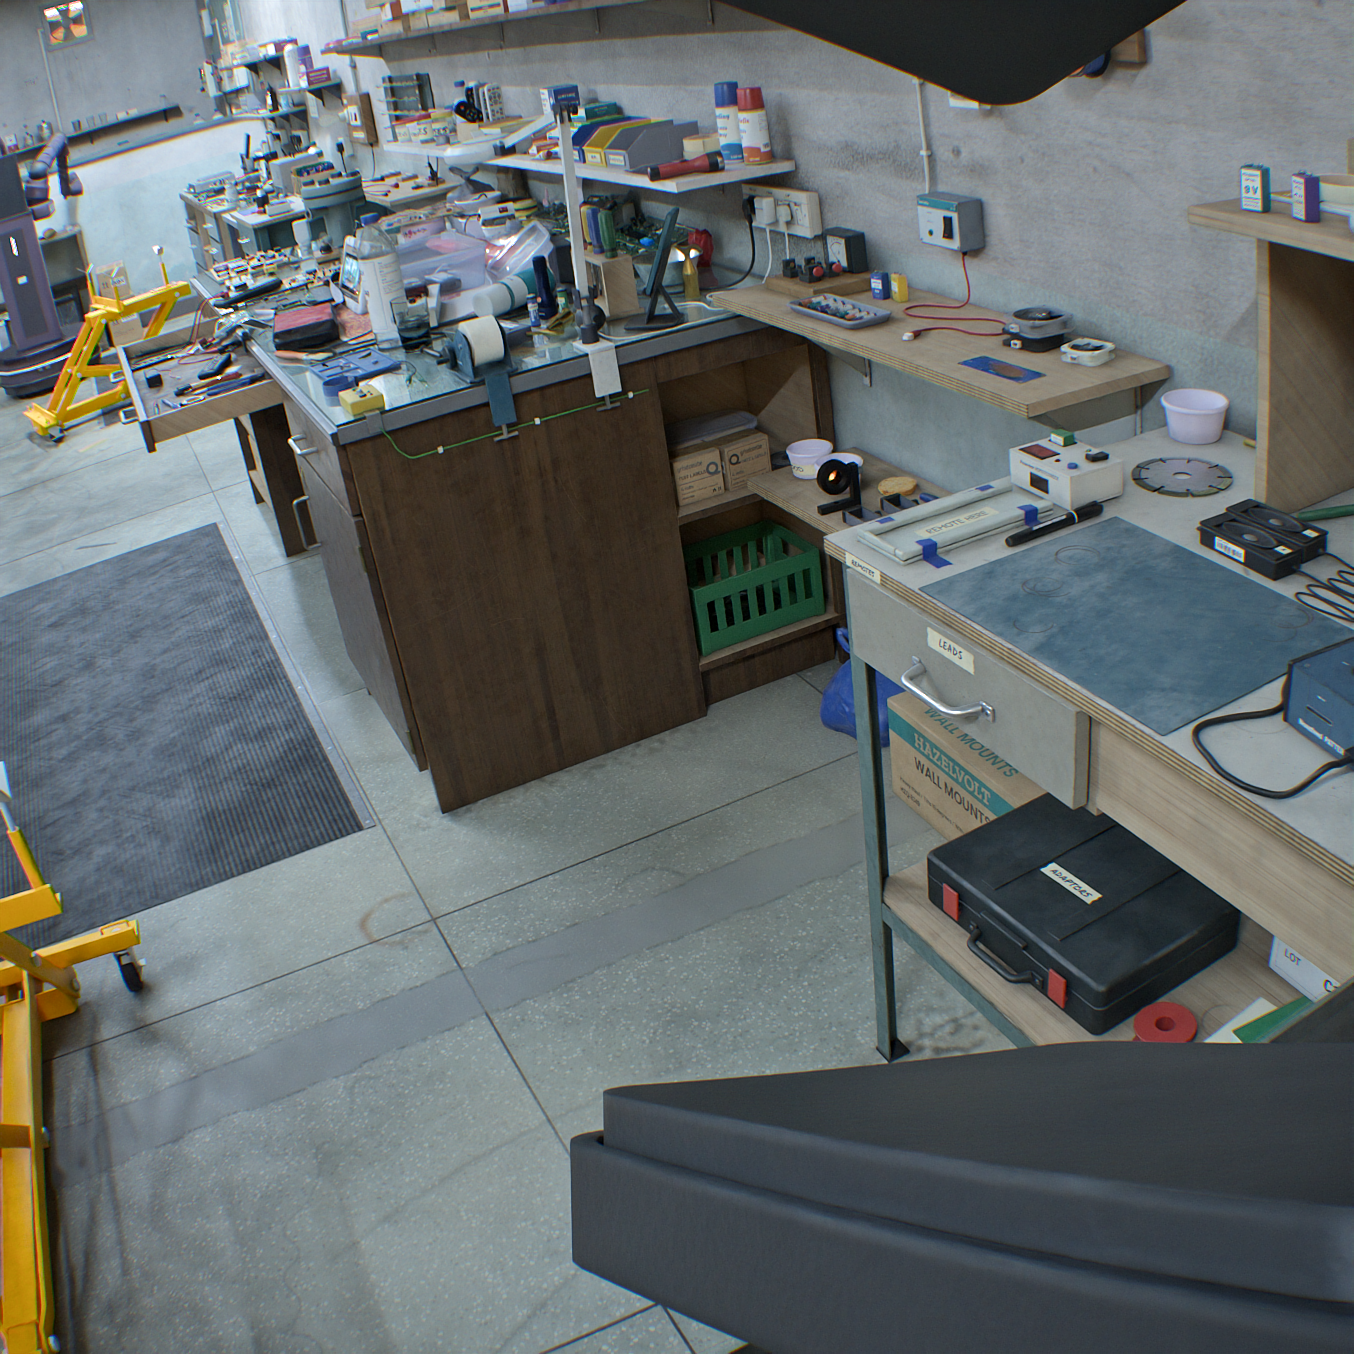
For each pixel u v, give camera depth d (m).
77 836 2.676
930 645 1.350
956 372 1.764
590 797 2.559
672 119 2.651
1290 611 1.209
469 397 2.245
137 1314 1.590
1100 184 1.695
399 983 2.157
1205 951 1.467
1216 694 1.106
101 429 5.622
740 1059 1.911
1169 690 1.123
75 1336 1.557
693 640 2.669
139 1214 1.753
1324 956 0.960
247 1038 2.076
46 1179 1.823
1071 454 1.499
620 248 2.933
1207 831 1.060
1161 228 1.622
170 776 2.844
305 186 3.785
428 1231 1.694
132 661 3.398
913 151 2.054
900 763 2.364
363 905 2.355
